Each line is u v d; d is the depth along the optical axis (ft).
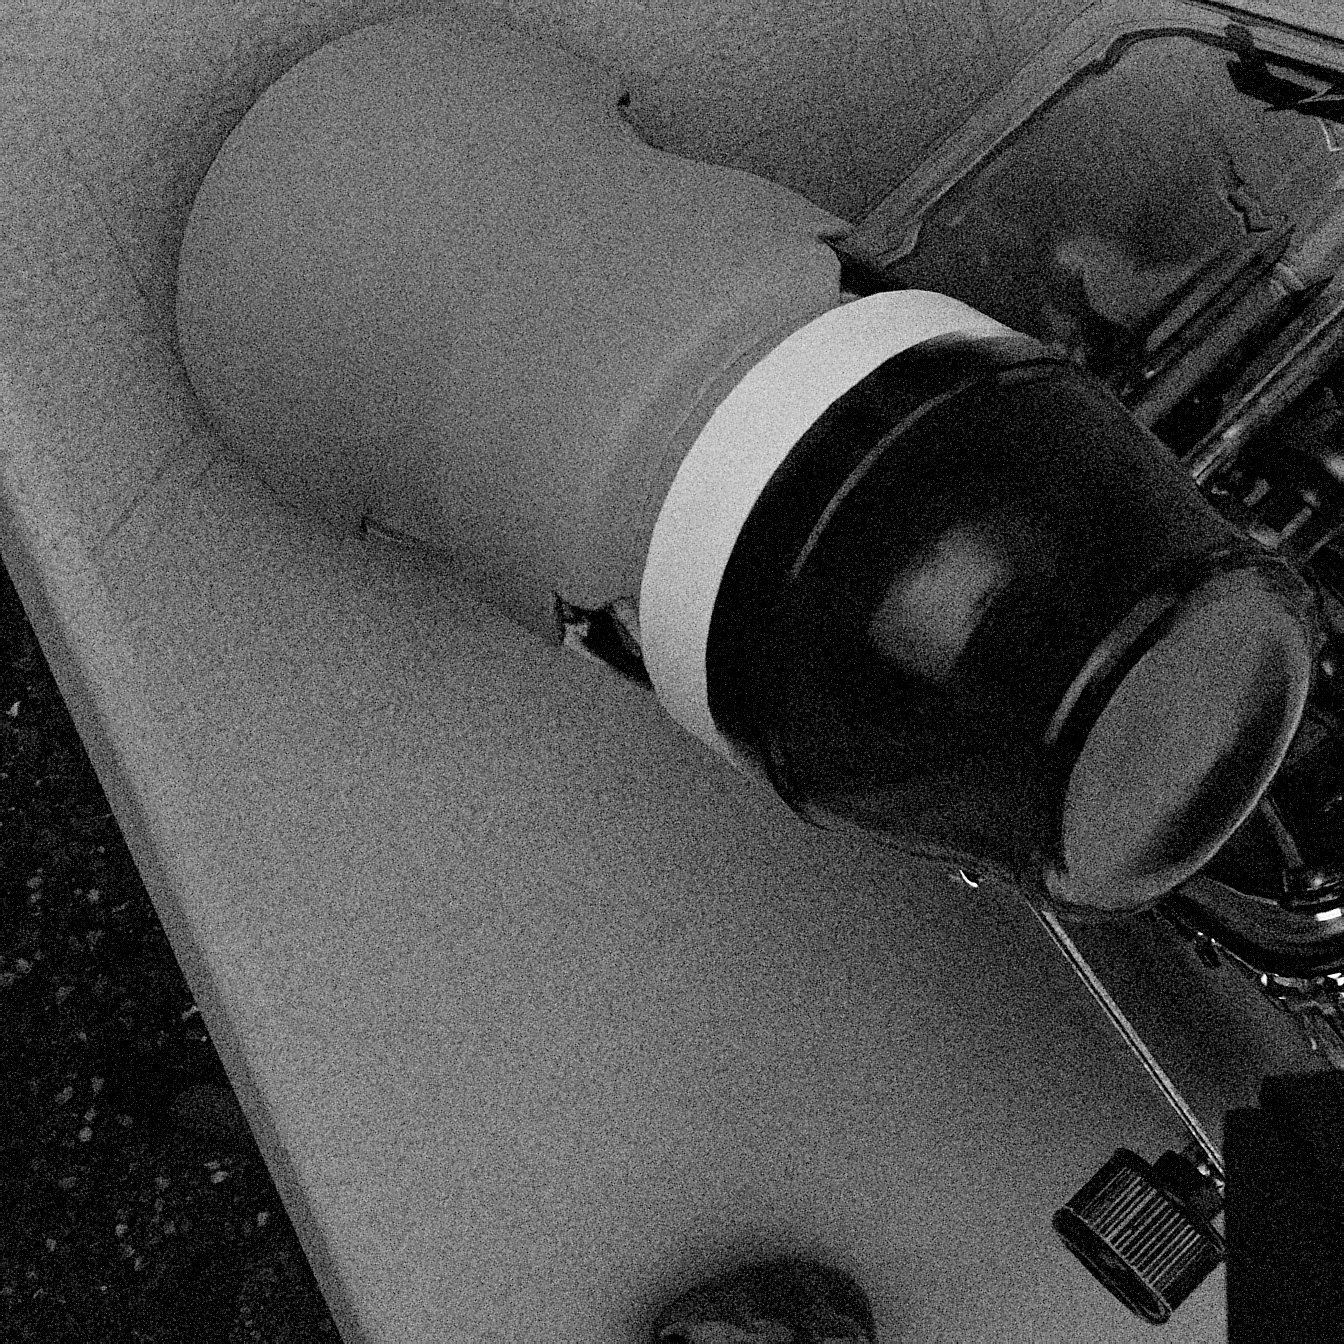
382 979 1.443
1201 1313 1.879
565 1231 1.569
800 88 1.370
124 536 1.279
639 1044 1.545
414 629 1.375
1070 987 1.435
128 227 1.226
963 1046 1.672
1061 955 1.377
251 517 1.308
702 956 1.545
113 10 1.187
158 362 1.256
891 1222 1.697
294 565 1.328
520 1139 1.528
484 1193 1.529
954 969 1.645
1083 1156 1.762
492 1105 1.510
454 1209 1.523
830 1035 1.615
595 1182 1.567
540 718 1.432
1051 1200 1.762
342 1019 1.439
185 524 1.292
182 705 1.326
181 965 1.512
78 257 1.220
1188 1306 1.870
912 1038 1.649
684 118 1.344
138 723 1.322
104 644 1.298
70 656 1.317
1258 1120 0.401
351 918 1.419
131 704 1.316
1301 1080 0.403
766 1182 1.633
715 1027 1.569
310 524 1.325
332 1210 1.491
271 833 1.377
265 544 1.317
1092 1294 1.816
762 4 1.343
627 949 1.516
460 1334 1.558
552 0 1.287
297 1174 1.487
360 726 1.380
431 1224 1.519
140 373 1.254
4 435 1.240
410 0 1.253
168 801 1.346
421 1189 1.506
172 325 1.253
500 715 1.419
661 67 1.328
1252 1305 0.404
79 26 1.183
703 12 1.328
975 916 1.638
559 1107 1.533
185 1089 4.149
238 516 1.304
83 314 1.231
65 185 1.205
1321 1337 0.358
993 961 1.659
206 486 1.291
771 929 1.562
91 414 1.250
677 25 1.324
